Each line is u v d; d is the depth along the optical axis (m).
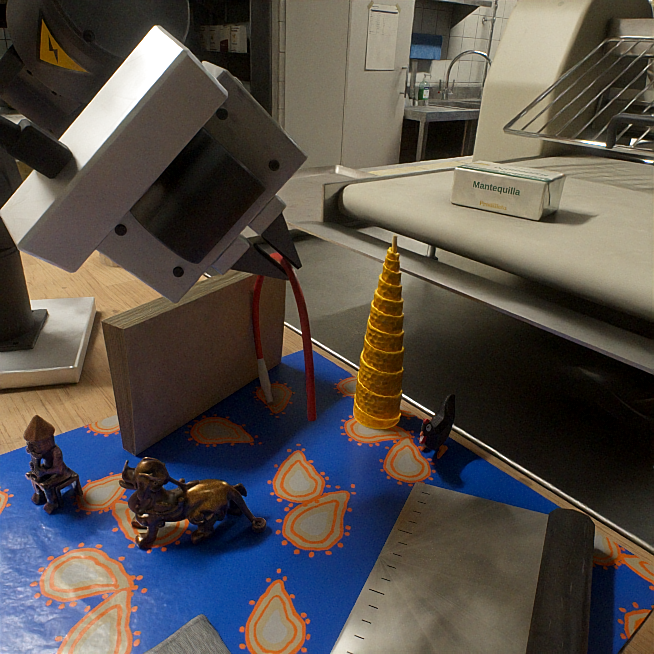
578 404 0.508
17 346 0.513
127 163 0.197
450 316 0.668
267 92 3.228
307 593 0.317
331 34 2.857
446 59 4.009
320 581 0.325
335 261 0.825
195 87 0.193
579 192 0.690
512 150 0.972
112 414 0.463
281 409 0.479
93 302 0.619
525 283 0.778
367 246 0.565
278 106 3.274
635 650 0.297
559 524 0.343
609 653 0.293
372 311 0.427
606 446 0.454
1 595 0.308
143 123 0.191
